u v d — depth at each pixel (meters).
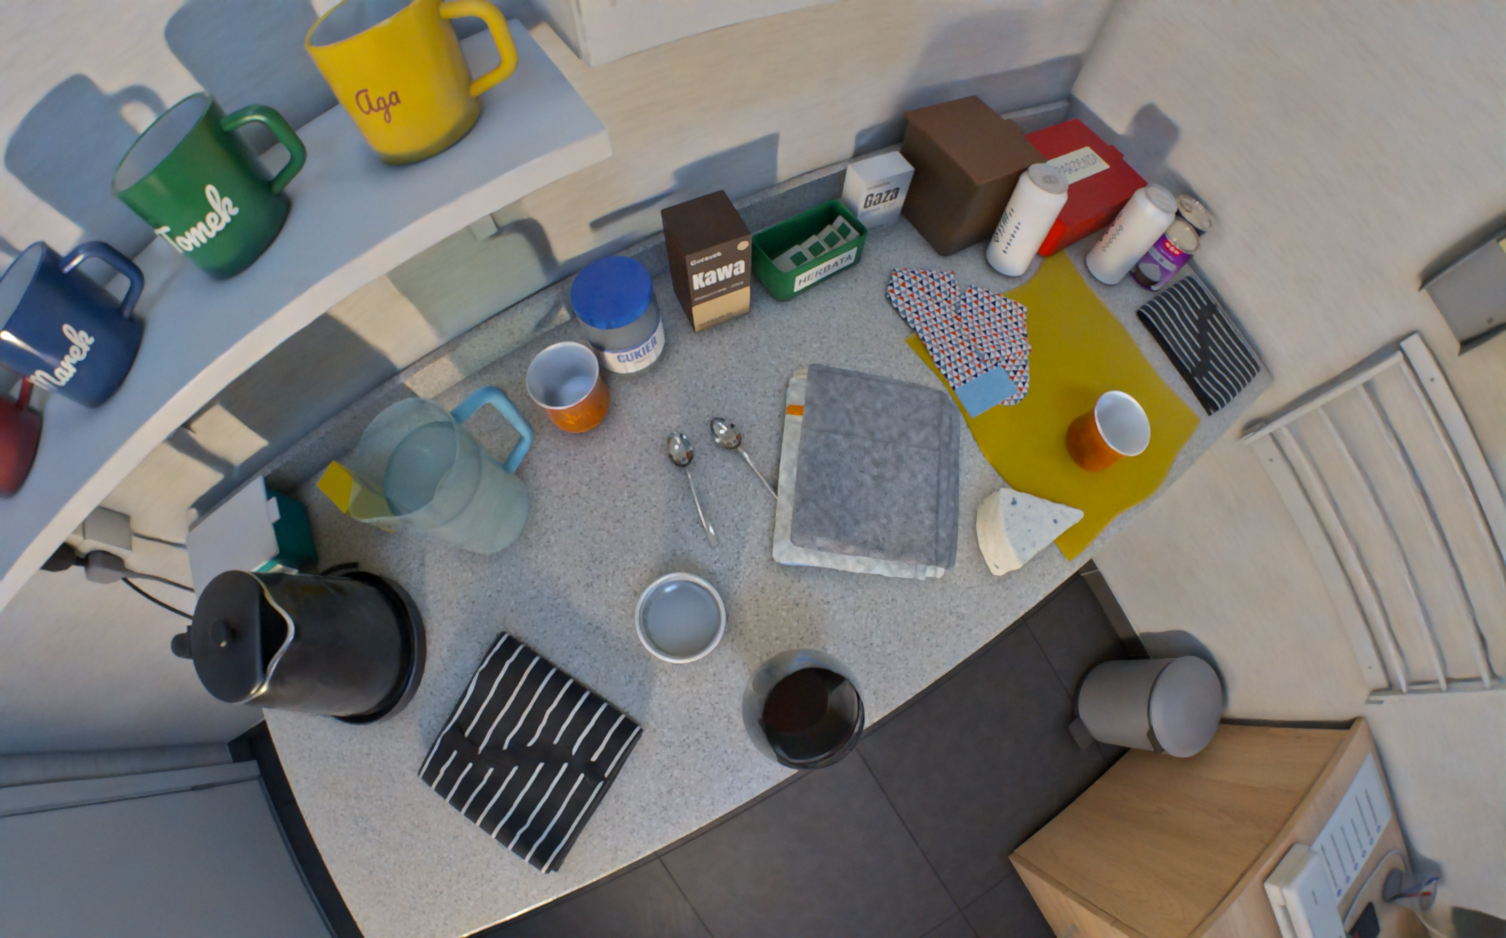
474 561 0.594
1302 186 0.501
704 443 0.639
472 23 0.310
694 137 0.545
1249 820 0.751
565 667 0.565
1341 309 0.534
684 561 0.601
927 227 0.712
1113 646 1.452
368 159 0.275
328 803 0.502
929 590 0.597
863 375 0.605
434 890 0.483
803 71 0.525
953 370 0.670
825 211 0.689
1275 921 0.581
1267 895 0.599
